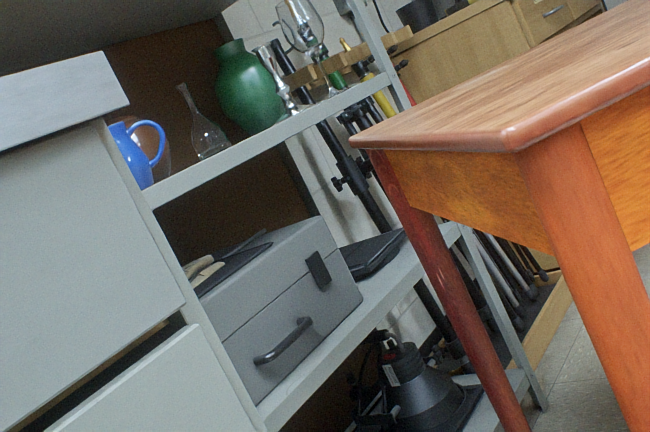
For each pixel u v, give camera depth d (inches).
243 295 39.55
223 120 60.30
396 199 37.14
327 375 40.47
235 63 54.96
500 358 67.91
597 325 17.95
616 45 21.20
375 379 66.18
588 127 17.54
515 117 16.85
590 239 17.24
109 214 18.74
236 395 20.31
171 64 57.57
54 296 17.00
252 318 39.62
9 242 16.53
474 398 56.59
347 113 68.56
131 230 19.12
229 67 55.01
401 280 48.34
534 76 23.71
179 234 53.60
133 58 54.79
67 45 47.40
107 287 18.12
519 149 16.25
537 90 19.77
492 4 72.02
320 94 72.29
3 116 16.52
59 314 16.97
